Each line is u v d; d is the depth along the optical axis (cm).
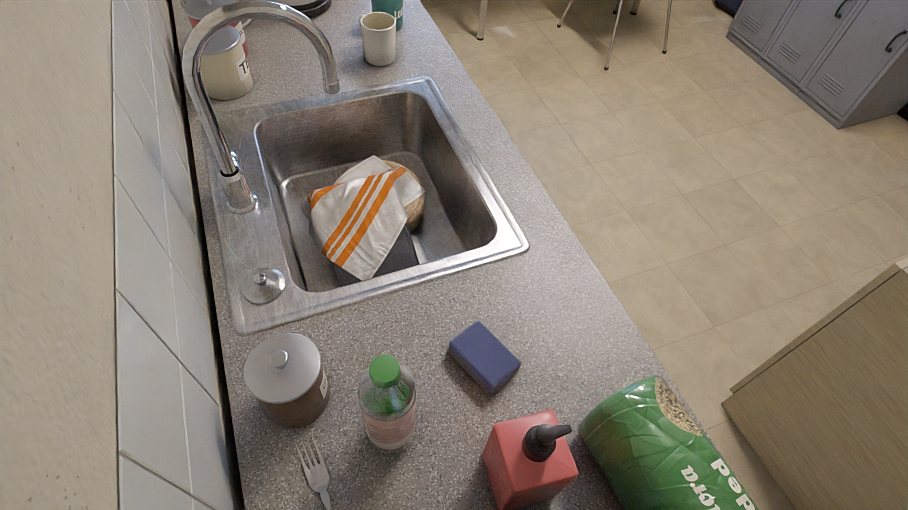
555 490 61.2
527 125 251.2
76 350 36.4
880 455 122.9
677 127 257.4
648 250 209.0
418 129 121.4
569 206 220.8
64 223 40.1
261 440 68.6
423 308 82.1
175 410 52.4
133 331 47.2
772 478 158.0
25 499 26.7
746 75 288.9
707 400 172.0
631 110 263.3
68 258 39.1
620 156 242.0
